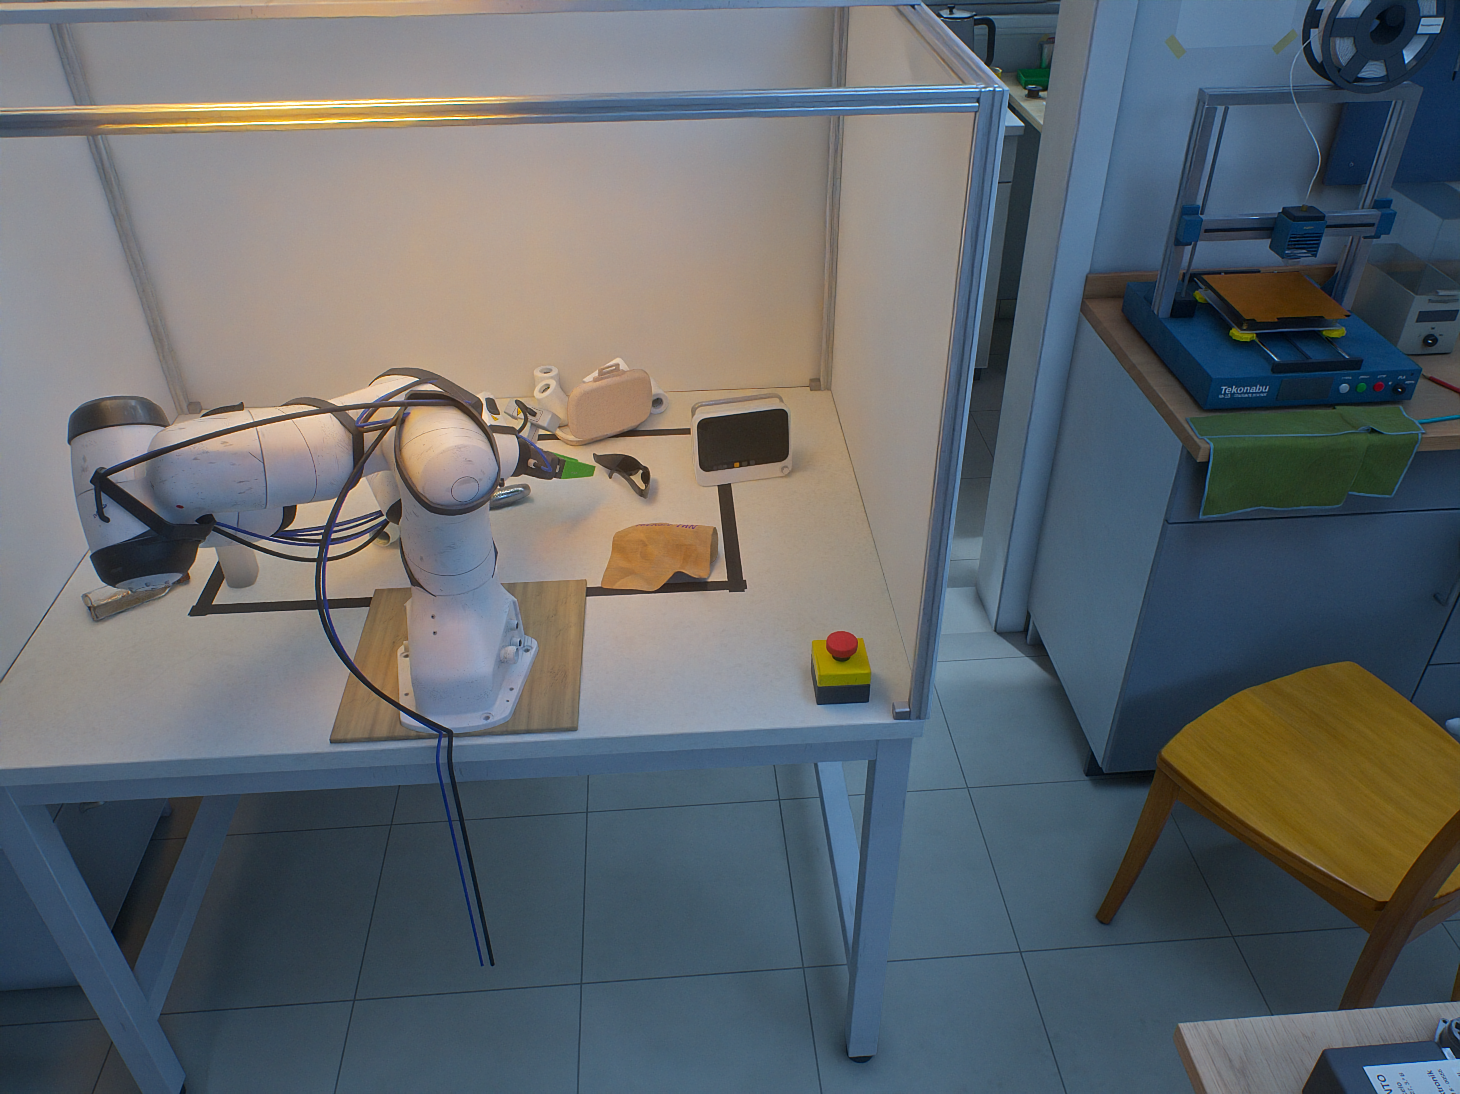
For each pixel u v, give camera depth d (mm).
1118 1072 1920
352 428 1280
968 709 2625
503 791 2435
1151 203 2238
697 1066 1934
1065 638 2536
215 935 2150
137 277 1968
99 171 1861
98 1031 1994
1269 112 2152
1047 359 2410
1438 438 1881
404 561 1442
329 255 1987
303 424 1253
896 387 1552
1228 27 2057
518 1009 2022
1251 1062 1143
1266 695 2006
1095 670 2366
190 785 1458
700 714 1474
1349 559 2071
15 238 1616
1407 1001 2021
